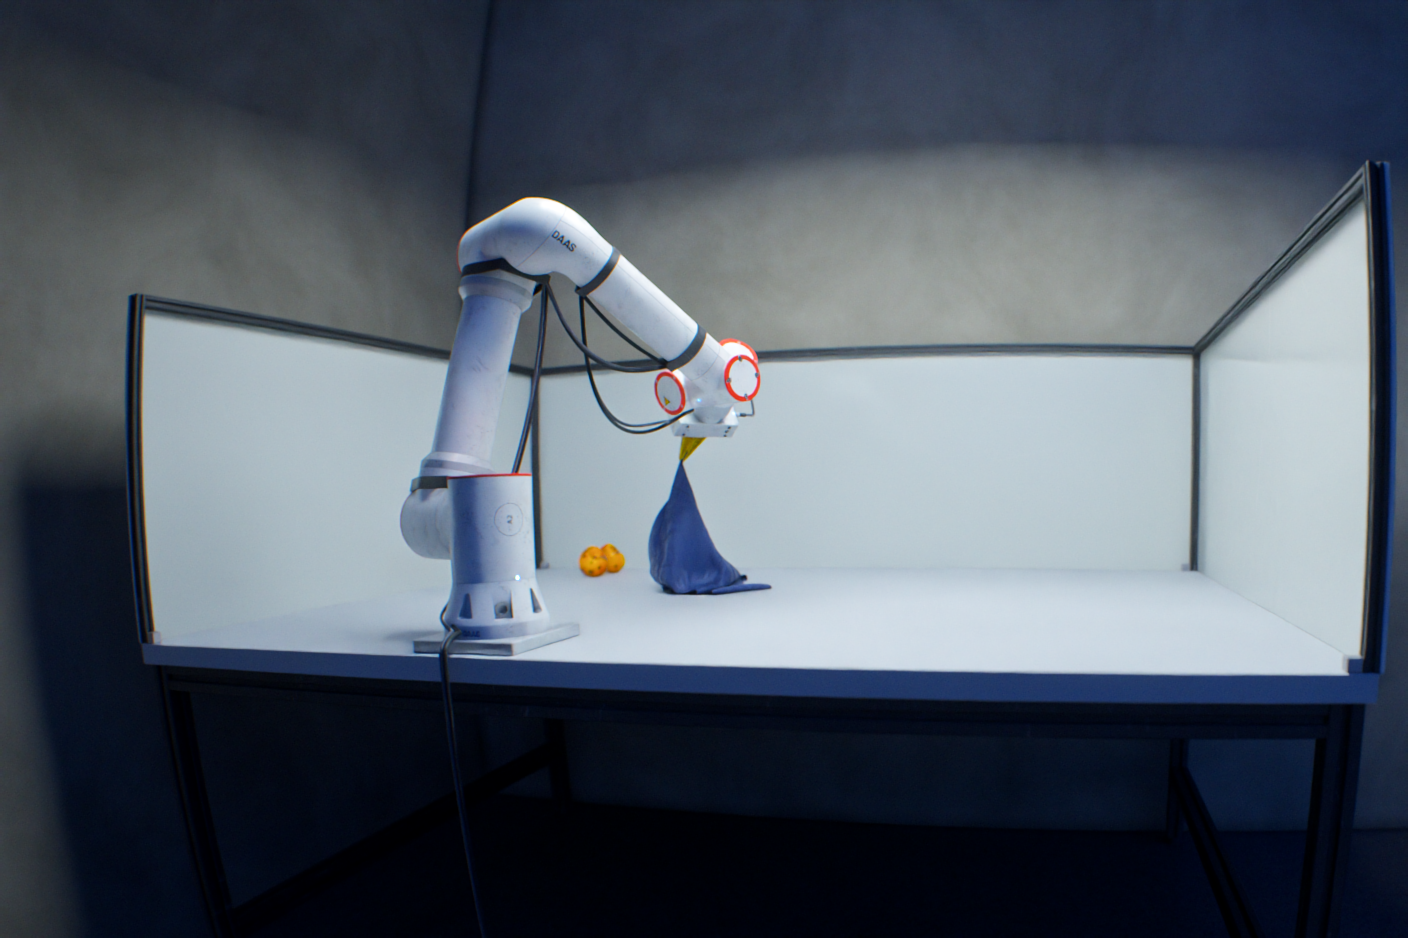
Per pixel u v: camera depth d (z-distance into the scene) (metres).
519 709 0.993
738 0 2.083
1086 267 2.145
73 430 1.063
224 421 1.178
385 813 2.008
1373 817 2.307
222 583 1.199
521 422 2.177
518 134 2.180
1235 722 0.953
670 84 2.134
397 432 1.671
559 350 2.271
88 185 0.993
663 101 2.143
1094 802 2.355
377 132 1.774
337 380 1.463
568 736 2.444
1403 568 2.200
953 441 2.186
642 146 2.167
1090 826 2.366
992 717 0.968
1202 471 2.102
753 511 2.242
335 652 0.992
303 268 1.617
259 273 1.483
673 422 1.414
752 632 1.185
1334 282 1.038
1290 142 2.052
